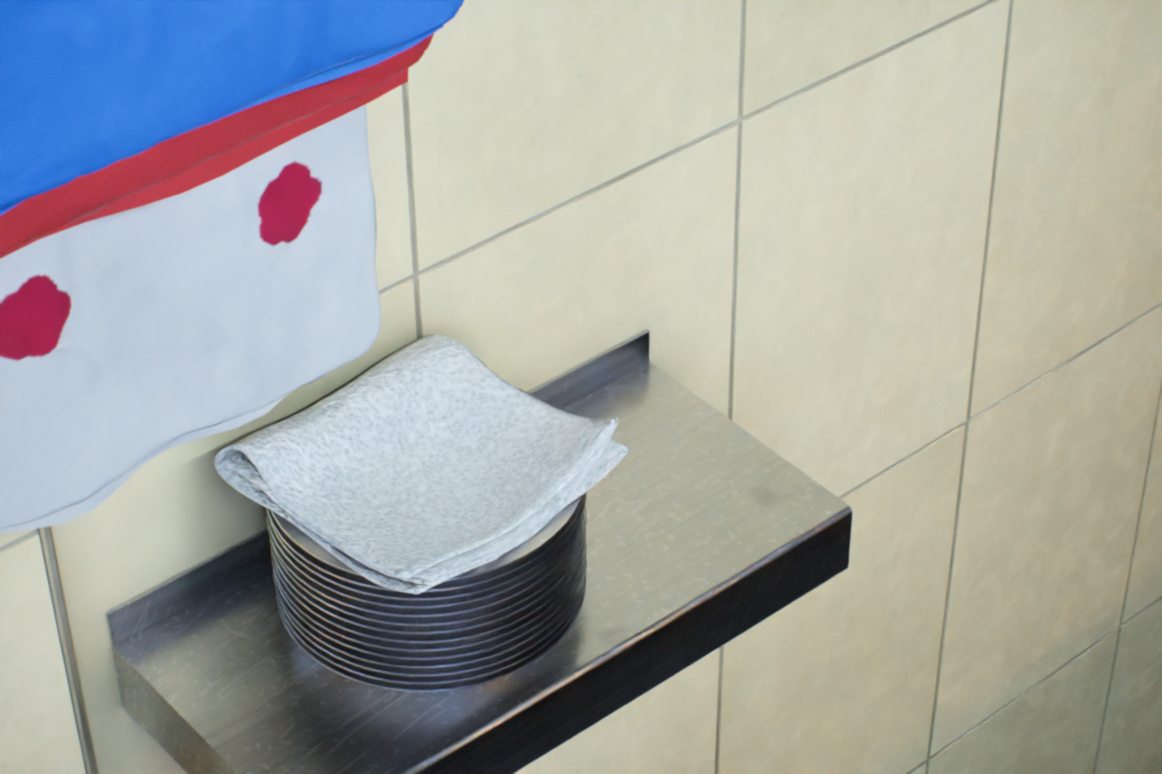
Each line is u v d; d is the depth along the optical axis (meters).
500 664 1.104
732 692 1.522
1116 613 1.821
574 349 1.264
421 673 1.093
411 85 1.101
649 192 1.242
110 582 1.128
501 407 1.147
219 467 1.109
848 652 1.591
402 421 1.138
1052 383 1.595
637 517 1.212
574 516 1.098
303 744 1.099
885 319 1.434
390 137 1.108
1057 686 1.815
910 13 1.311
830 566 1.229
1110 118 1.489
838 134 1.321
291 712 1.114
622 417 1.271
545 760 1.425
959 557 1.625
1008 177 1.447
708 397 1.358
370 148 1.103
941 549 1.605
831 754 1.641
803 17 1.255
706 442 1.255
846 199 1.353
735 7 1.217
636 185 1.233
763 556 1.191
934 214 1.416
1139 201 1.558
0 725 1.067
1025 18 1.381
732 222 1.298
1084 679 1.839
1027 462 1.624
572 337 1.258
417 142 1.120
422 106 1.112
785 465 1.241
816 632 1.553
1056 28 1.406
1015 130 1.428
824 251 1.363
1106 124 1.489
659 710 1.478
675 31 1.197
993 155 1.426
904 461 1.523
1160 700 1.951
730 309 1.333
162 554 1.141
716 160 1.264
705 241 1.291
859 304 1.410
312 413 1.127
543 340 1.244
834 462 1.472
